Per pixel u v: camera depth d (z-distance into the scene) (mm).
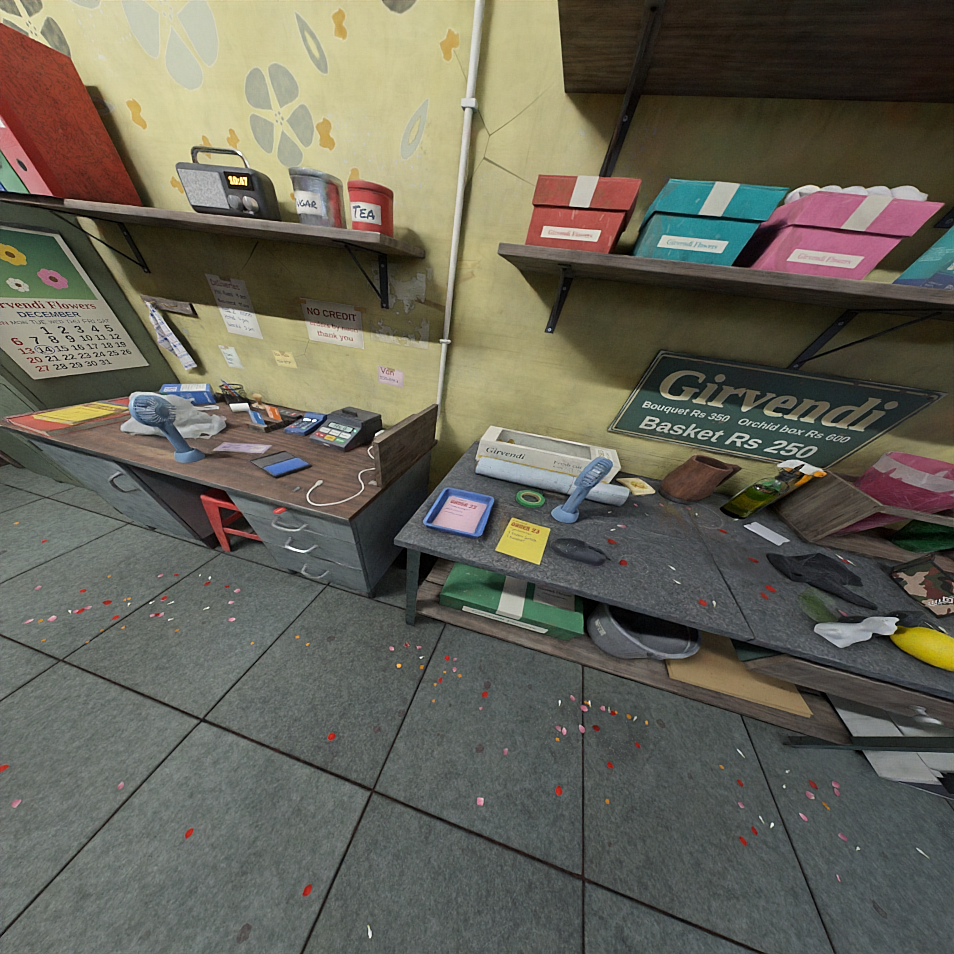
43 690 864
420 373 977
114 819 684
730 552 722
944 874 762
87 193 713
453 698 967
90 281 984
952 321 571
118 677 911
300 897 626
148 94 662
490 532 682
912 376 651
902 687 538
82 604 1083
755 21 352
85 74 667
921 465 731
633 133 522
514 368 880
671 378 774
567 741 906
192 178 657
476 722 920
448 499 765
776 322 649
